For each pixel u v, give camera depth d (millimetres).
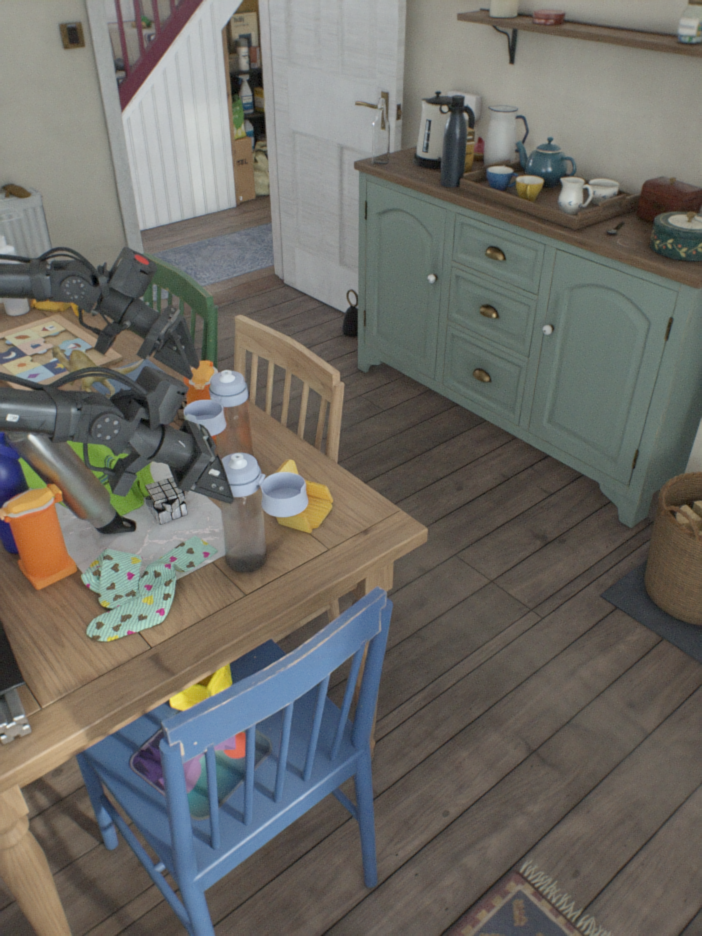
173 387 1164
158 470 1654
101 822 1710
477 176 2745
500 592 2422
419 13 3102
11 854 1266
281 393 3355
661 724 2046
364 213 3093
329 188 3677
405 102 3333
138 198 4785
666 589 2301
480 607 2372
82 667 1244
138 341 2116
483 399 2982
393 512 1548
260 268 4414
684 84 2434
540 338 2651
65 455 1360
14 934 1637
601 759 1964
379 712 2074
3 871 1288
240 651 1308
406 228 2949
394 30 3039
